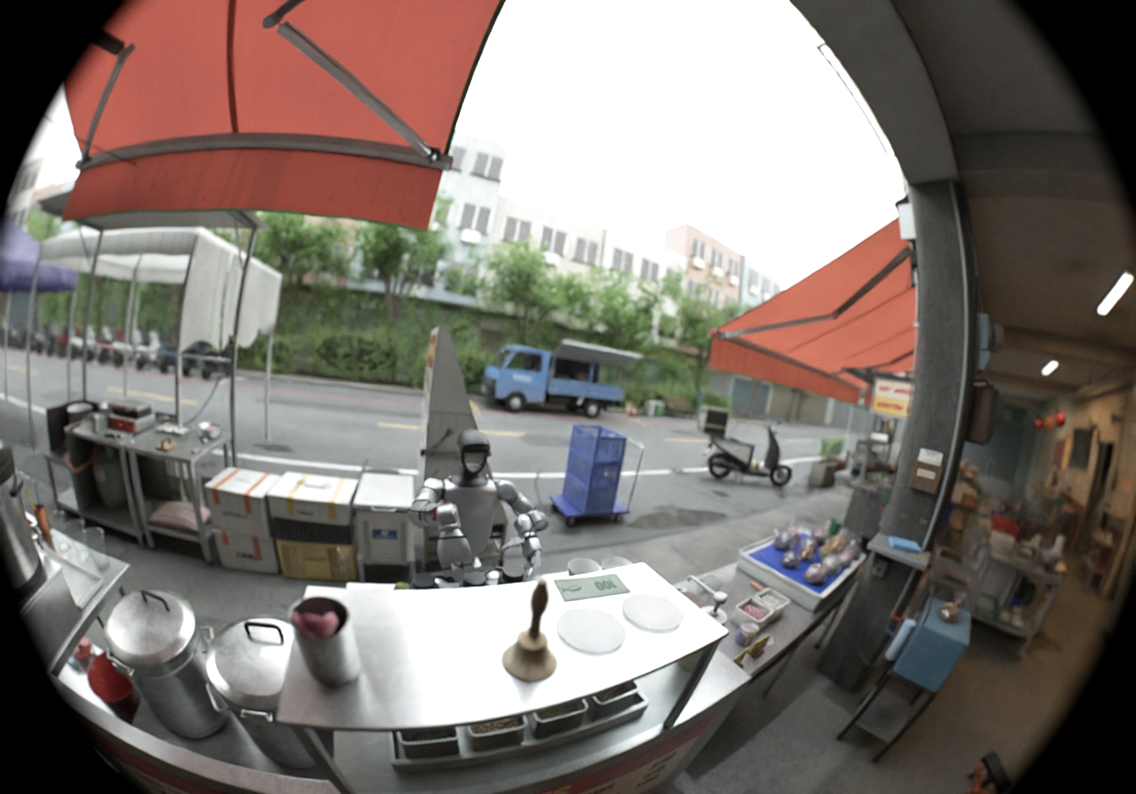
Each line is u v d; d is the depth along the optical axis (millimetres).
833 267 1951
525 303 13805
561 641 451
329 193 989
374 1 475
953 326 989
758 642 914
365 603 429
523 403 9686
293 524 1541
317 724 191
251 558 1401
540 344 13145
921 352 1170
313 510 1589
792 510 4272
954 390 987
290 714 184
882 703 773
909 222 1280
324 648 248
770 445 5552
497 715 292
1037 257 875
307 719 190
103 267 1345
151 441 1082
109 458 894
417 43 671
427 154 1039
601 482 3283
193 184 657
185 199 655
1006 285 1522
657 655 432
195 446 1315
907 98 606
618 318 13855
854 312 2520
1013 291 1501
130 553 792
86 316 775
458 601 504
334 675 254
